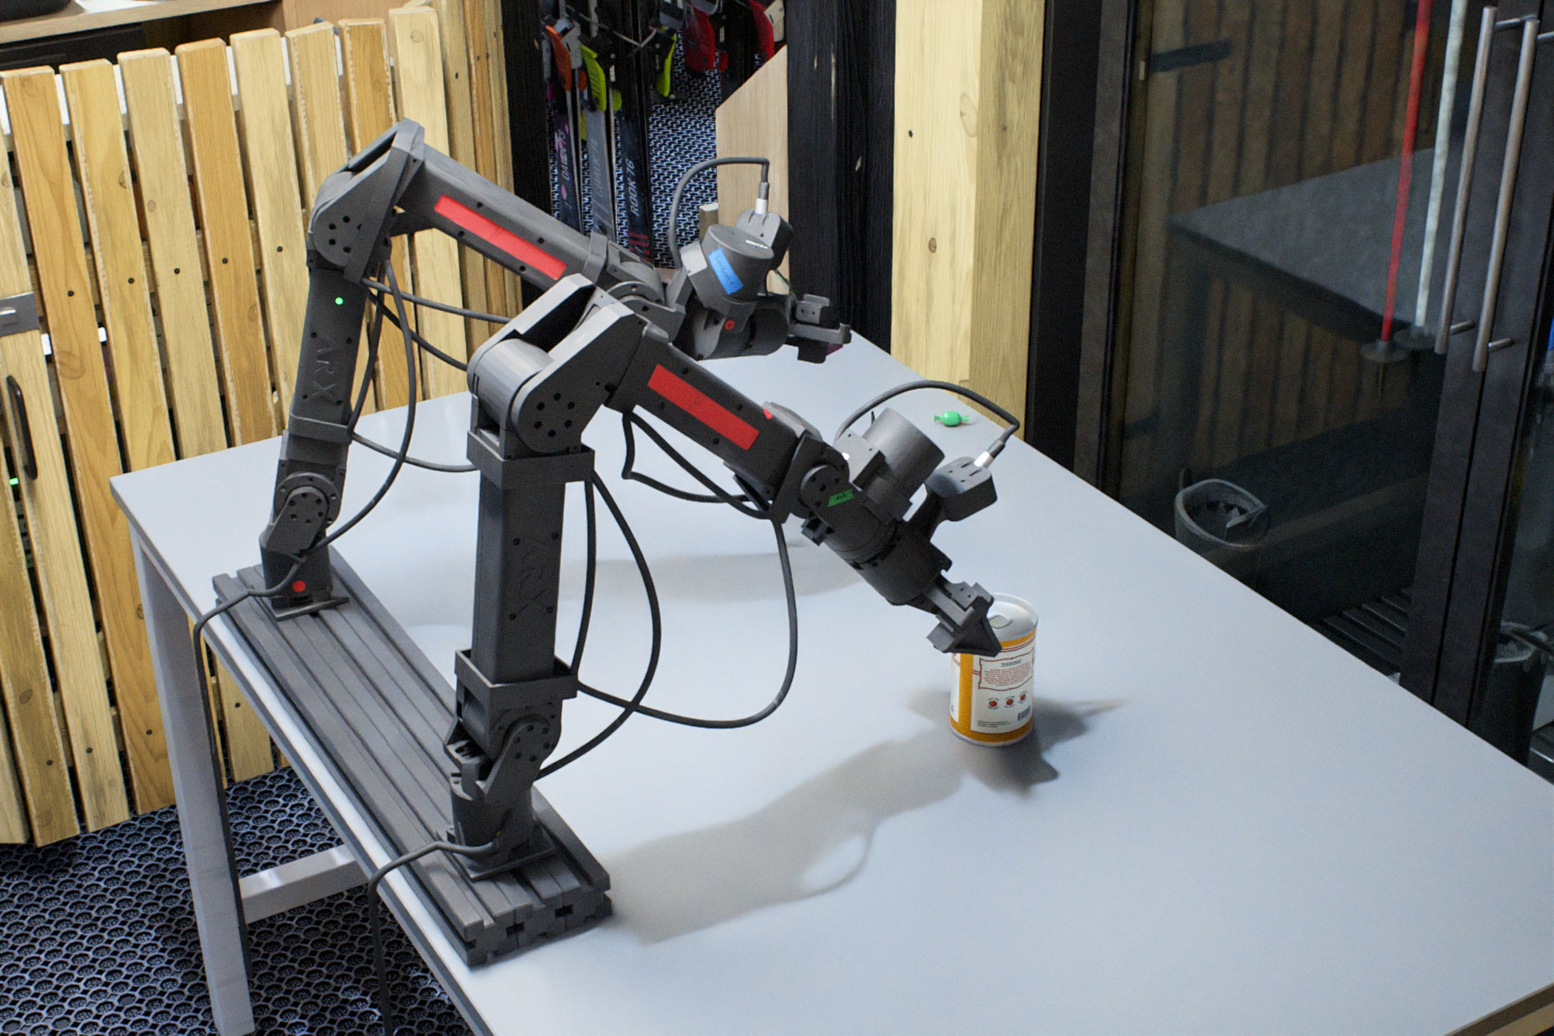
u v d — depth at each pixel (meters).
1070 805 1.808
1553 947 1.646
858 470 1.716
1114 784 1.833
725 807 1.811
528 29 3.782
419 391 2.938
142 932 2.886
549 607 1.611
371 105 2.735
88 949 2.864
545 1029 1.579
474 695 1.630
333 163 2.740
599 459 2.363
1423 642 2.337
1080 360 2.735
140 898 2.954
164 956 2.841
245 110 2.653
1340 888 1.710
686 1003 1.602
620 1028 1.579
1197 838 1.767
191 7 3.075
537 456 1.541
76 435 2.709
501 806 1.652
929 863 1.743
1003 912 1.689
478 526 1.597
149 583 2.361
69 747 2.906
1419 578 2.317
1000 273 2.707
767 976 1.627
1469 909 1.685
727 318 1.923
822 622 2.065
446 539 2.213
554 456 1.544
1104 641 2.030
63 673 2.833
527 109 3.844
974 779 1.842
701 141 5.606
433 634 2.054
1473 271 2.142
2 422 3.228
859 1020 1.584
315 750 1.884
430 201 1.848
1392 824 1.781
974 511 1.778
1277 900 1.698
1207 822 1.786
